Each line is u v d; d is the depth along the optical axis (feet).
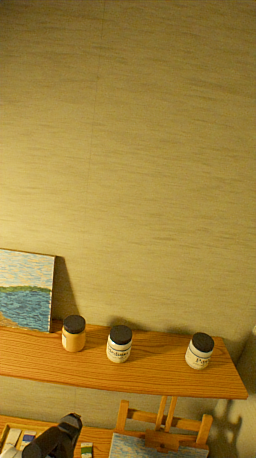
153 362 1.953
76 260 2.072
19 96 1.609
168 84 1.572
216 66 1.522
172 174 1.797
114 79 1.567
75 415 1.685
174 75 1.550
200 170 1.781
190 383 1.786
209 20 1.423
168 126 1.673
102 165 1.782
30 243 2.022
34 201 1.888
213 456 2.624
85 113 1.650
